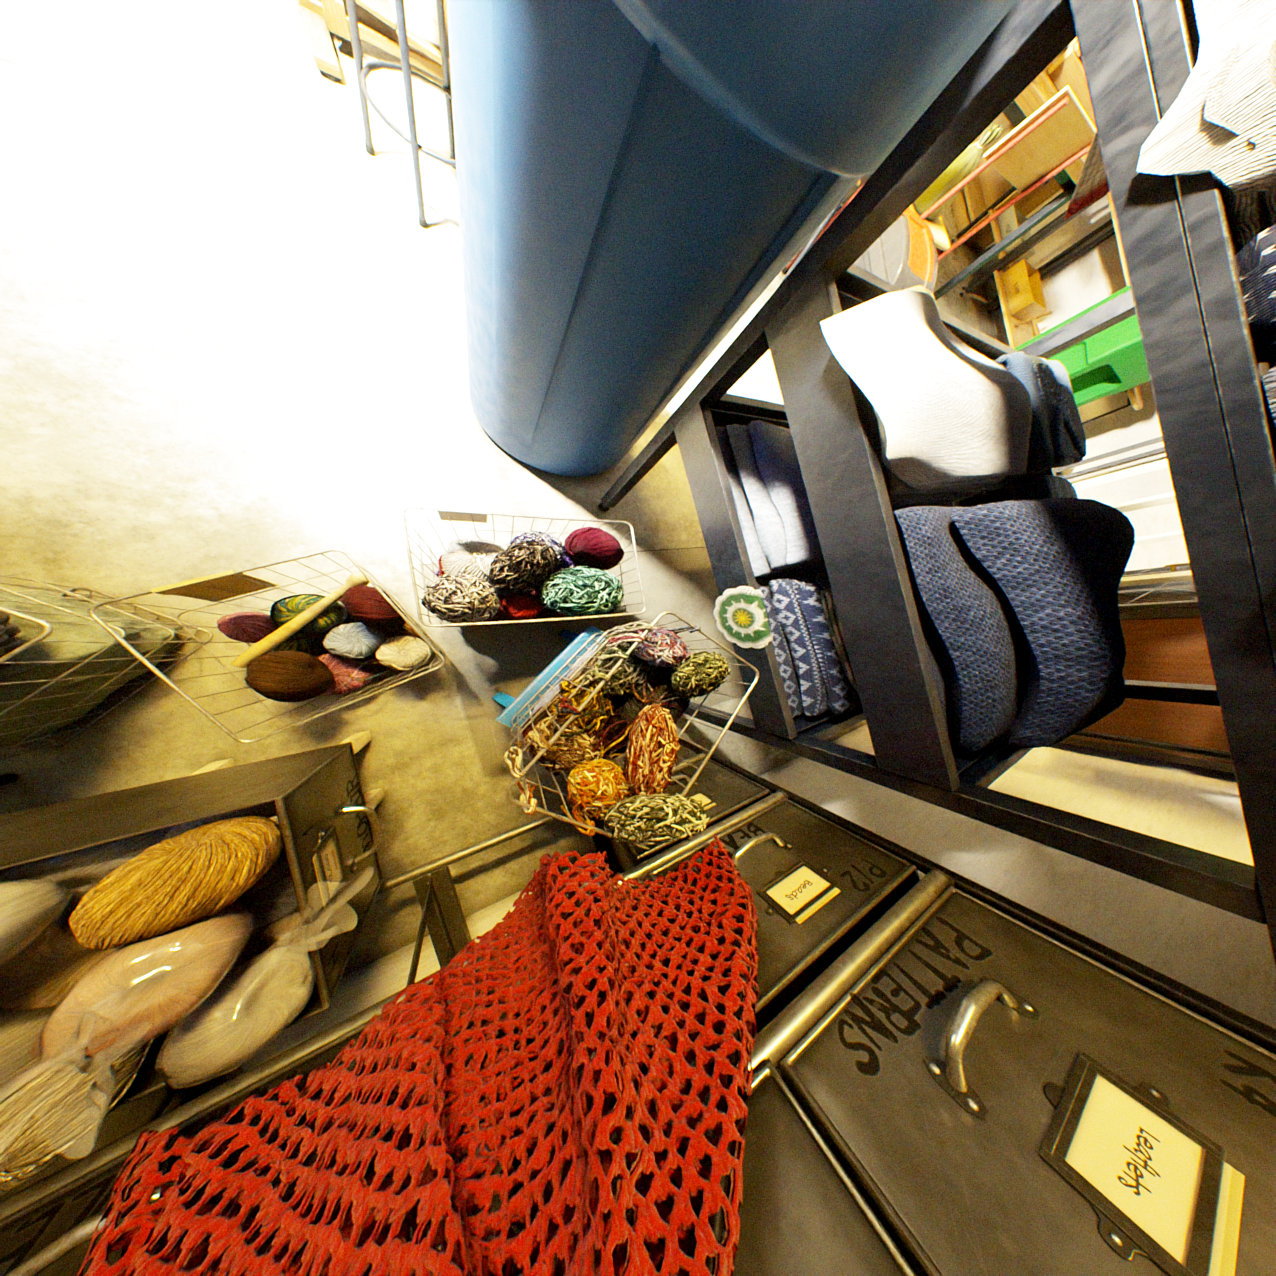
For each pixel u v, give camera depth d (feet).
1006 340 9.022
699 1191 0.743
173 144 2.417
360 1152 0.761
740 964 1.062
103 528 2.126
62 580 2.040
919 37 0.919
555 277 1.566
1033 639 1.215
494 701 3.013
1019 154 3.505
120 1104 0.993
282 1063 1.128
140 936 0.876
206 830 1.102
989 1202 0.695
